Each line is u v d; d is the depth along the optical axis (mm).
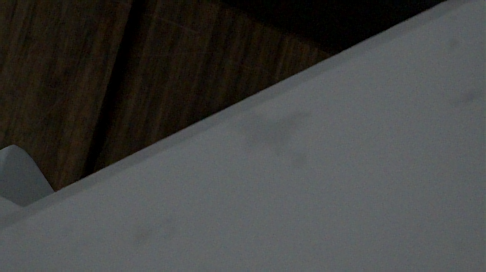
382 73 76
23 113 341
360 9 543
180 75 368
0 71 337
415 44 78
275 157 73
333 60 84
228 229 68
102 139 358
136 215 76
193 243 69
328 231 62
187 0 369
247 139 78
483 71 69
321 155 70
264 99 83
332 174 67
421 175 62
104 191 82
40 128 343
